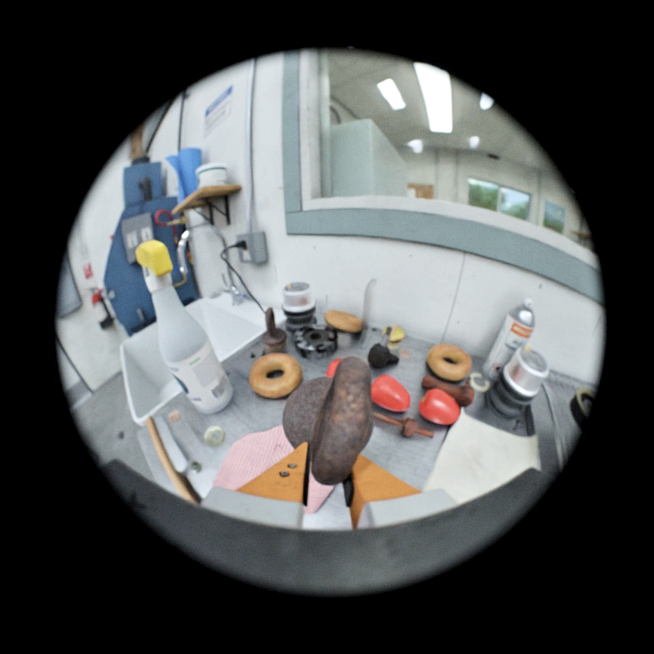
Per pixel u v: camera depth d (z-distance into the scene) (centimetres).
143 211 60.0
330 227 43.9
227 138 43.7
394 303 45.5
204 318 87.1
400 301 44.4
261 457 21.3
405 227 34.9
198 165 50.1
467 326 37.3
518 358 20.6
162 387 68.7
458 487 15.4
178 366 20.8
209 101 35.3
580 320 17.8
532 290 24.8
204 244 82.3
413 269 39.1
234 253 70.8
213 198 54.4
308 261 53.4
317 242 48.8
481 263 29.9
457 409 23.0
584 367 18.4
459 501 13.6
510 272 26.8
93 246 81.7
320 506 16.1
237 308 72.2
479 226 26.4
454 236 30.3
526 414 20.7
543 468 11.2
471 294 33.9
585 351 17.8
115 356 128.9
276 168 42.8
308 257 52.7
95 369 102.8
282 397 31.6
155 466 16.0
